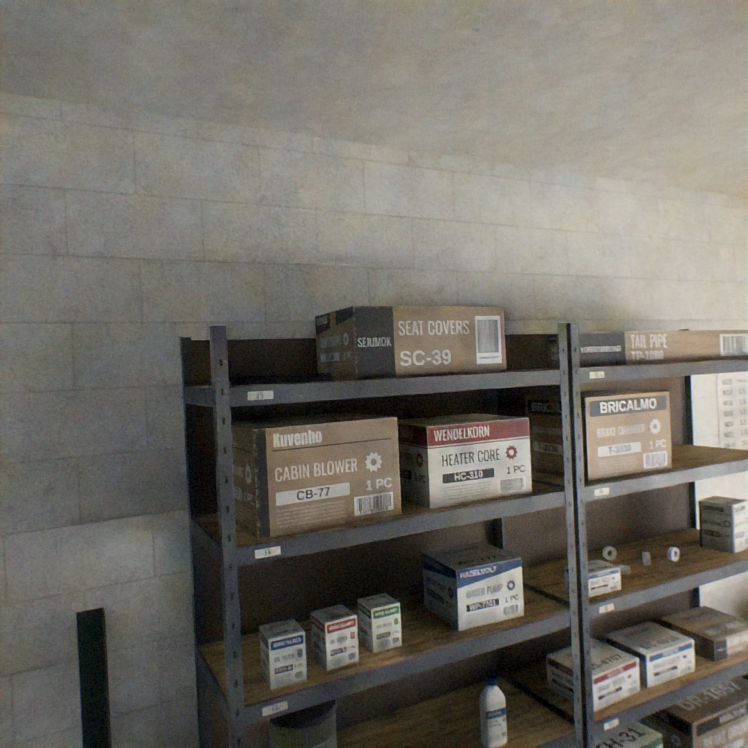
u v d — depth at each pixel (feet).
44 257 6.093
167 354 6.614
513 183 8.799
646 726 8.260
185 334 6.702
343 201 7.581
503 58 5.719
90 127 6.296
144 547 6.485
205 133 6.825
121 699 6.366
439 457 6.532
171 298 6.639
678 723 8.297
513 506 6.742
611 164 8.991
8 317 5.948
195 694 6.705
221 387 5.300
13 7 4.614
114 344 6.375
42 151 6.096
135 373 6.465
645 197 10.046
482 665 8.375
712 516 9.100
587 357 7.493
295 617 7.169
